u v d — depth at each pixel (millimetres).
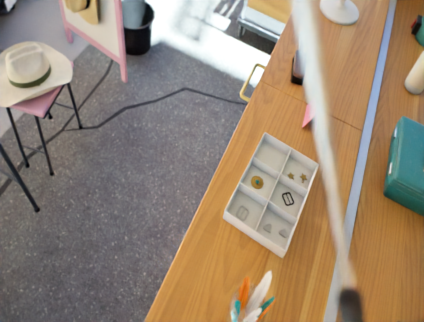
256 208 966
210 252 890
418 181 1033
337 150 1113
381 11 1549
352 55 1366
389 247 1007
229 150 1060
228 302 833
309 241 940
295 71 1217
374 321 894
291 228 948
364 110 1220
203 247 894
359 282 942
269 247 905
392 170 1068
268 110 1163
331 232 962
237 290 850
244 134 1099
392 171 1065
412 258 998
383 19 1519
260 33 2800
